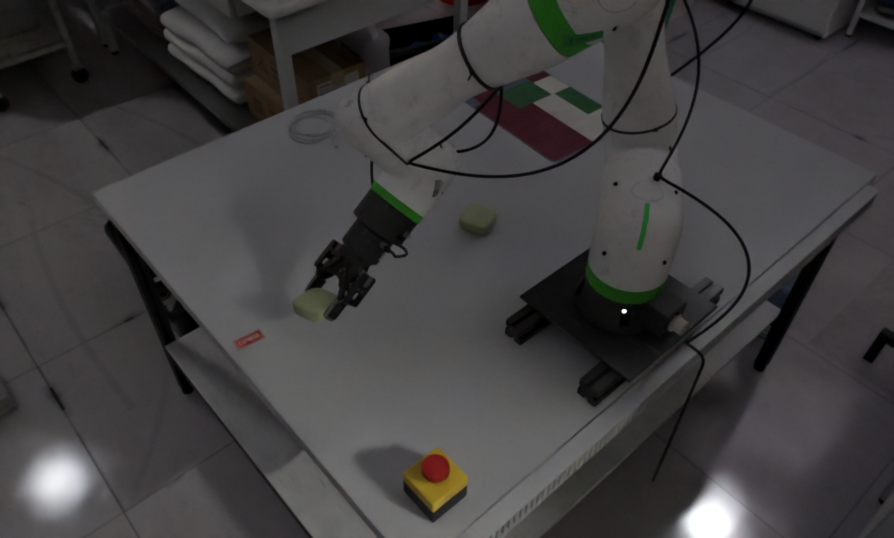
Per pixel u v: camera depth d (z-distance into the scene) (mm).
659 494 1873
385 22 3697
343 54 2442
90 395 2069
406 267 1421
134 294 2347
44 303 2315
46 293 2346
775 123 3088
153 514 1818
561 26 905
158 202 1552
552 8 897
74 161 2844
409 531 1042
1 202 2664
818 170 1659
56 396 2065
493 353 1273
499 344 1287
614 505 1850
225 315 1328
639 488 1884
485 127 1766
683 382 1844
